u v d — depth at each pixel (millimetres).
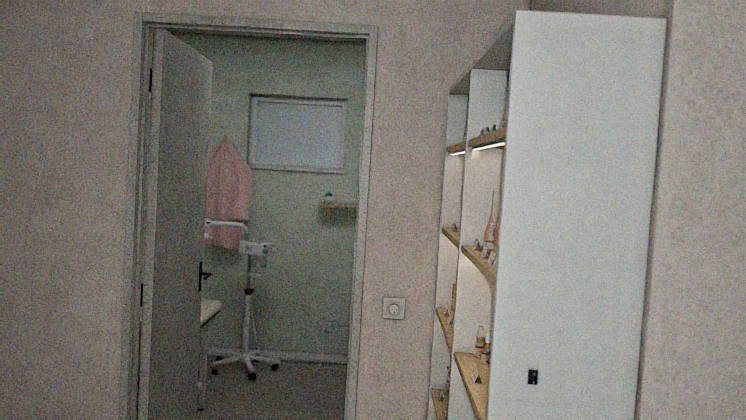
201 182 3399
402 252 2581
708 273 1268
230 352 5649
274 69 5529
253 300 5634
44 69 2564
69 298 2610
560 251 1290
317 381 5138
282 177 5575
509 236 1290
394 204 2571
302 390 4912
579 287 1293
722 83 1249
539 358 1302
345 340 5641
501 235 1290
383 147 2560
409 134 2556
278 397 4733
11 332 2620
